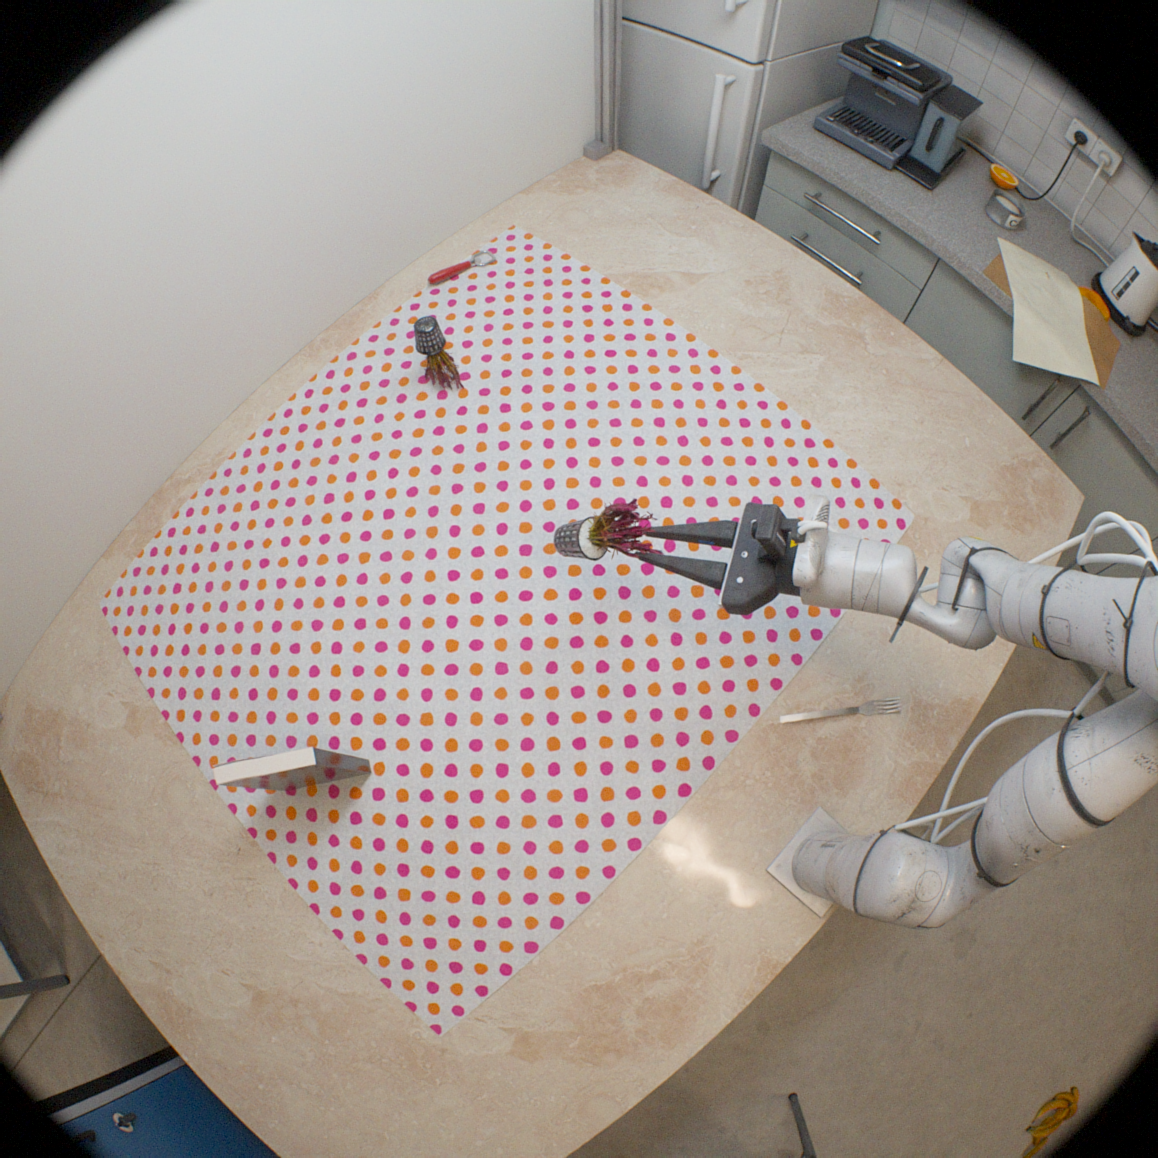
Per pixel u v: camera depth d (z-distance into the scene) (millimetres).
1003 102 950
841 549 597
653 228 1179
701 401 1056
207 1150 692
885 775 890
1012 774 427
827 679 932
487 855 876
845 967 1486
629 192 1215
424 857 877
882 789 885
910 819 1589
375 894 862
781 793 891
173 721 934
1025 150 1024
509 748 916
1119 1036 1277
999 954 1451
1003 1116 1262
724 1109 1382
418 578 986
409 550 998
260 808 896
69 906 1540
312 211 885
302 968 832
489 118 982
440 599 976
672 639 951
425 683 943
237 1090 762
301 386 1096
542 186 1226
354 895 861
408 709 934
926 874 539
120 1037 1415
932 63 1010
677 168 1375
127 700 948
